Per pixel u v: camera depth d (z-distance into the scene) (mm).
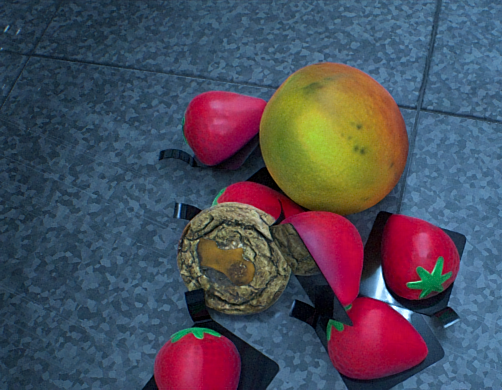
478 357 443
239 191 443
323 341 445
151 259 471
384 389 431
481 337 449
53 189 496
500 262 475
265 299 439
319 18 579
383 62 557
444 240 436
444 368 439
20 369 432
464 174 508
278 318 453
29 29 571
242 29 572
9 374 431
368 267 468
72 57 555
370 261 471
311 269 377
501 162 514
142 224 483
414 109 537
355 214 490
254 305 440
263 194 448
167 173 504
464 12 586
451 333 450
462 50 565
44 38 565
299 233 372
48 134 519
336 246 376
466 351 445
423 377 436
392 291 461
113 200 492
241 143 466
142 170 505
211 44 563
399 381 433
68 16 578
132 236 479
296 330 449
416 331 431
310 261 367
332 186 392
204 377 392
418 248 426
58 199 492
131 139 517
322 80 376
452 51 564
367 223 487
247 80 546
